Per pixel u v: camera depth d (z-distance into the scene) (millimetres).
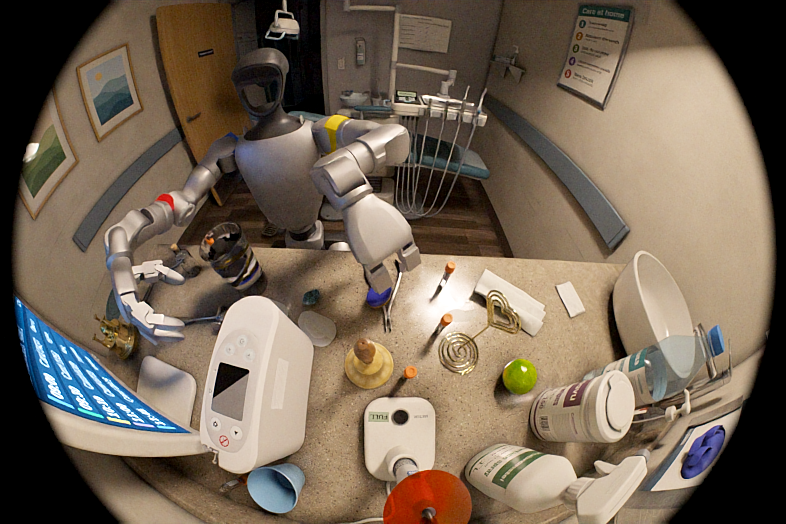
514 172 1534
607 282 478
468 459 245
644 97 342
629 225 584
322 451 244
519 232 1501
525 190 1404
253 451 130
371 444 238
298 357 273
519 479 133
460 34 1408
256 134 388
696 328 164
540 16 714
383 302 390
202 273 411
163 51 521
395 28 1117
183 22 501
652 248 466
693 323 240
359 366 288
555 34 684
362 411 292
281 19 654
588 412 166
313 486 203
